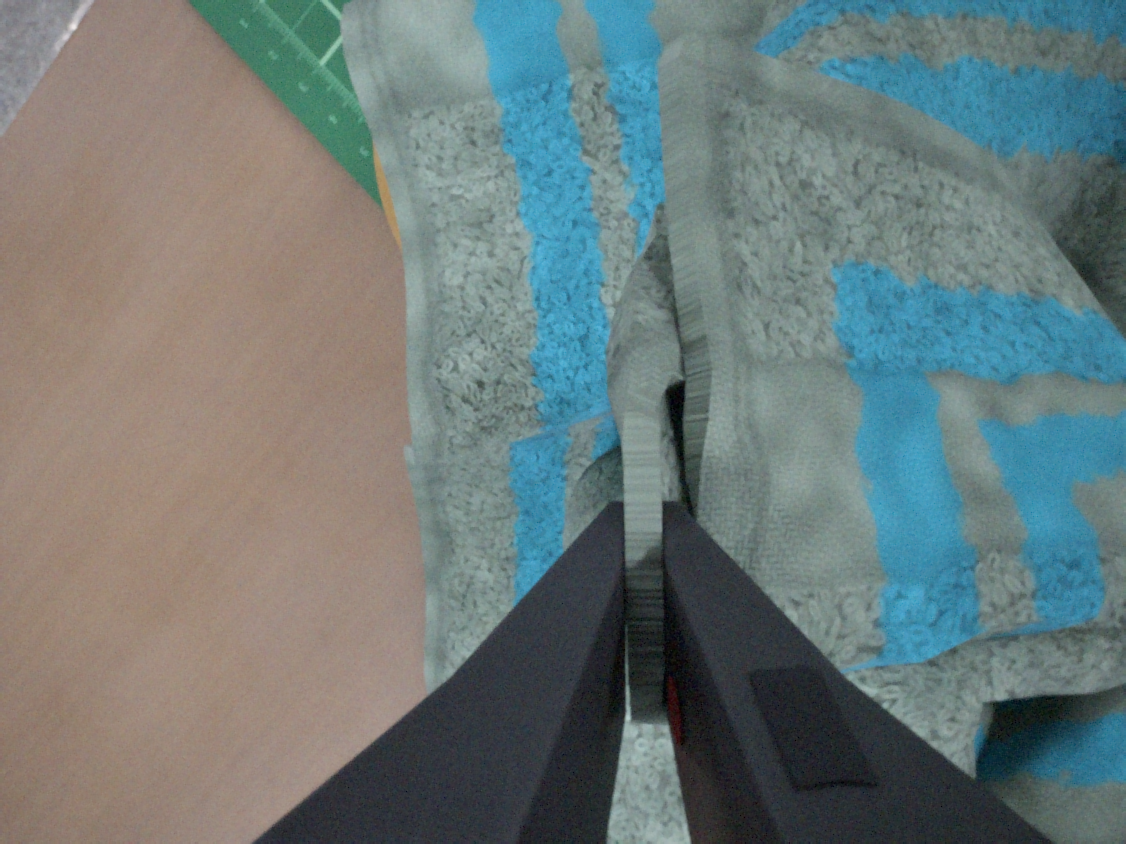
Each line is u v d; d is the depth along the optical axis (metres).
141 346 0.350
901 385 0.150
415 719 0.085
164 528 0.353
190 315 0.343
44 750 0.376
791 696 0.086
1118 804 0.165
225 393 0.342
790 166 0.148
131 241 0.347
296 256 0.330
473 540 0.315
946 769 0.077
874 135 0.160
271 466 0.340
